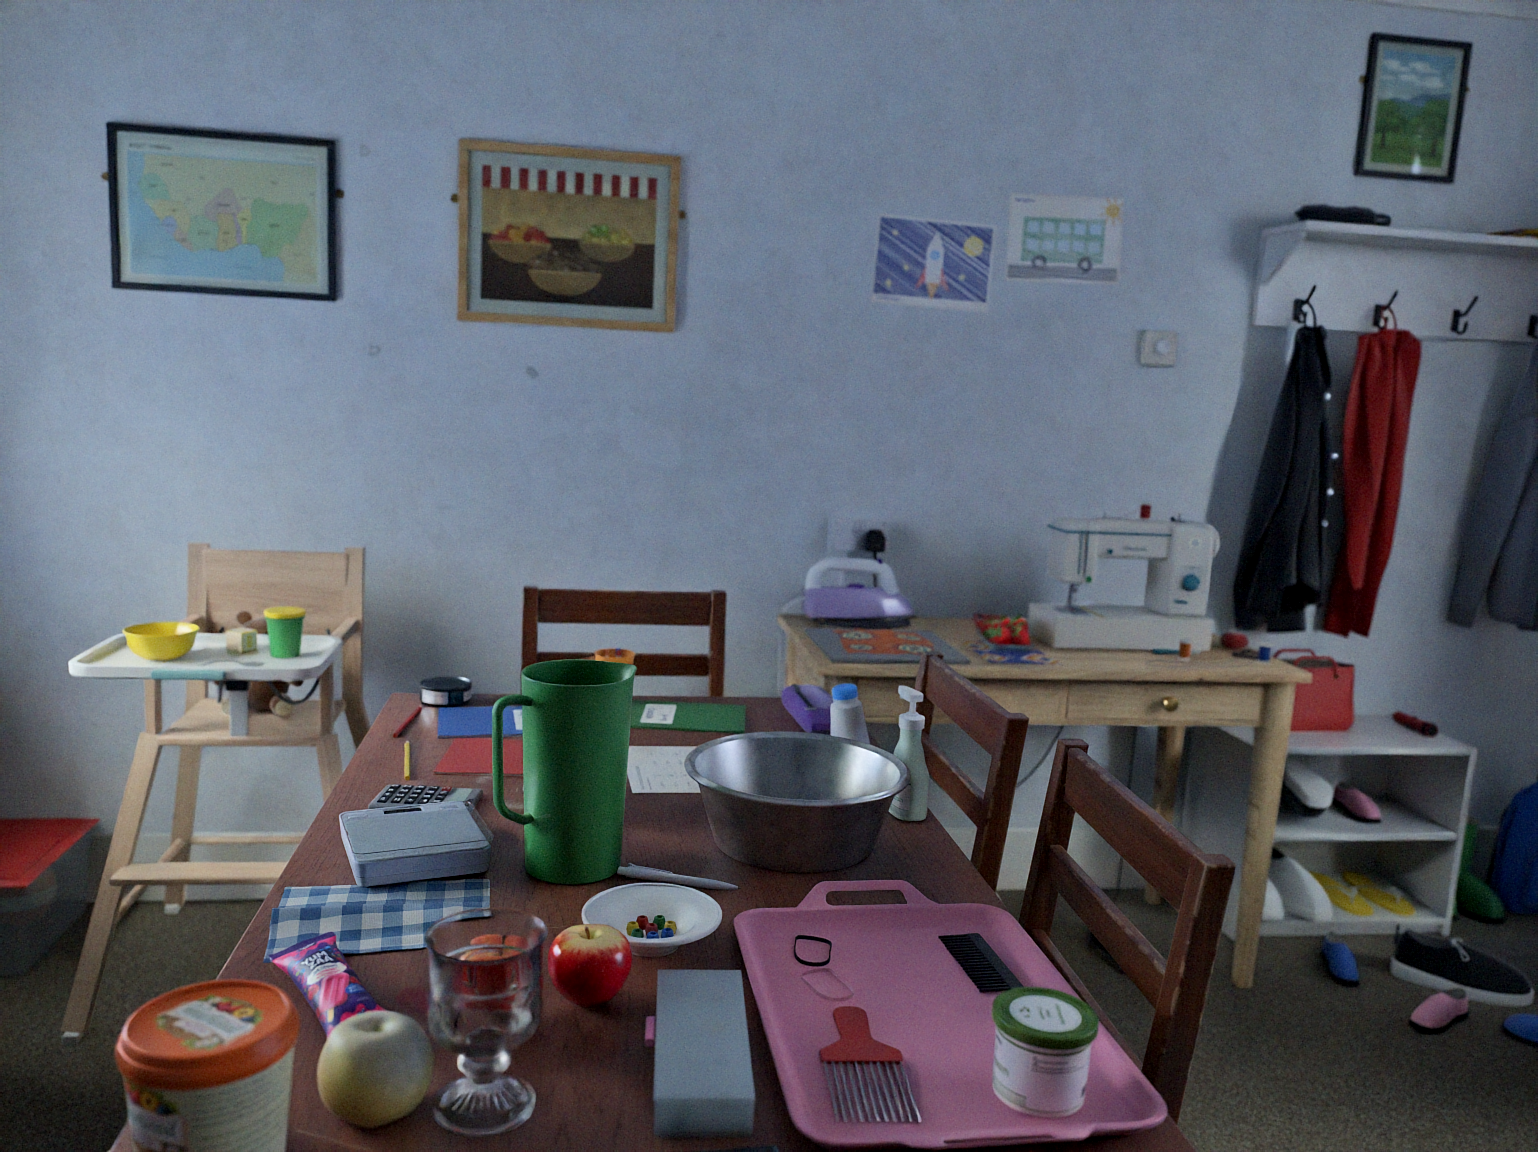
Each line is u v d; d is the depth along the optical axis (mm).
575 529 2947
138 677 2104
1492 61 3093
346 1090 876
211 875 2349
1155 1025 1151
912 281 2967
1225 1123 2253
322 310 2778
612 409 2913
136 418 2758
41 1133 2047
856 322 2964
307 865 1366
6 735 2832
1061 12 2913
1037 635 2847
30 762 2850
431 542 2902
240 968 1128
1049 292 3023
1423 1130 2264
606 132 2805
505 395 2870
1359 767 3334
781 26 2823
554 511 2933
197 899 2946
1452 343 3207
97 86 2634
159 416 2765
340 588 2711
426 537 2898
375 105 2723
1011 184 2964
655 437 2939
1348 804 3175
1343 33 3024
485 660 2968
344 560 2702
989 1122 944
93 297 2703
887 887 1315
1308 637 3289
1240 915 2779
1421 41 3038
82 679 2836
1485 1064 2508
